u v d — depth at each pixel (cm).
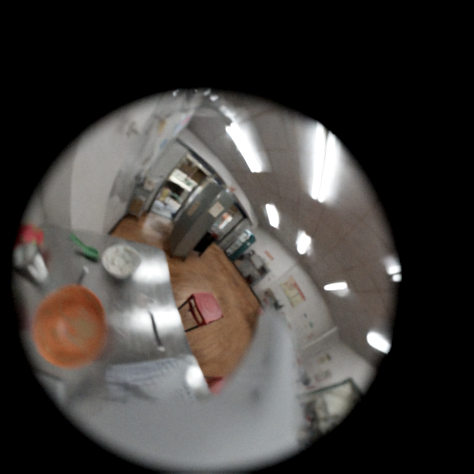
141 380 7.3
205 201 112.2
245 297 311.3
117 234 102.1
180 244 150.4
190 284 159.8
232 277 342.4
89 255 13.4
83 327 7.3
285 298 326.2
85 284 11.4
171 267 152.7
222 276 279.6
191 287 156.8
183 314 114.1
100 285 14.9
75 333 5.4
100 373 5.4
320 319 187.7
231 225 474.3
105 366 7.0
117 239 25.3
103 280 16.1
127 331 15.0
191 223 128.8
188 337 97.4
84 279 11.5
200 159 129.2
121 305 17.3
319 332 177.0
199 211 119.5
